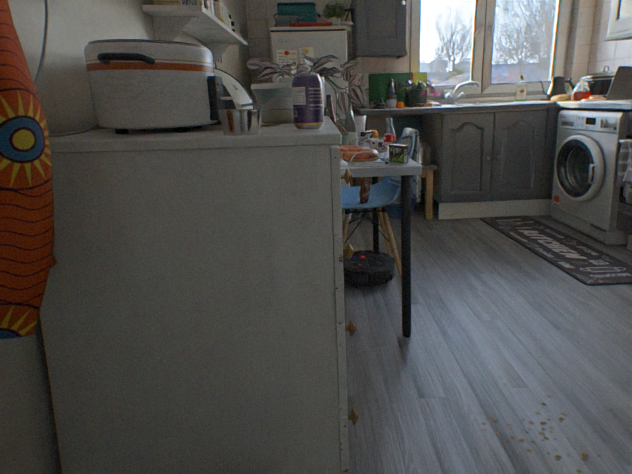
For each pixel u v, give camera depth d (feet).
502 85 12.358
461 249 8.693
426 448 3.939
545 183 10.659
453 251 8.593
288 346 2.729
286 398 2.798
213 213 2.531
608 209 8.566
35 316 1.876
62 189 2.454
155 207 2.504
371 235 9.692
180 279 2.599
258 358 2.732
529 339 5.564
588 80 10.383
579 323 5.931
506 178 10.580
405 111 10.058
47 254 1.900
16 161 1.789
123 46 2.538
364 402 4.503
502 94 12.485
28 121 1.830
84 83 3.262
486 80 12.303
